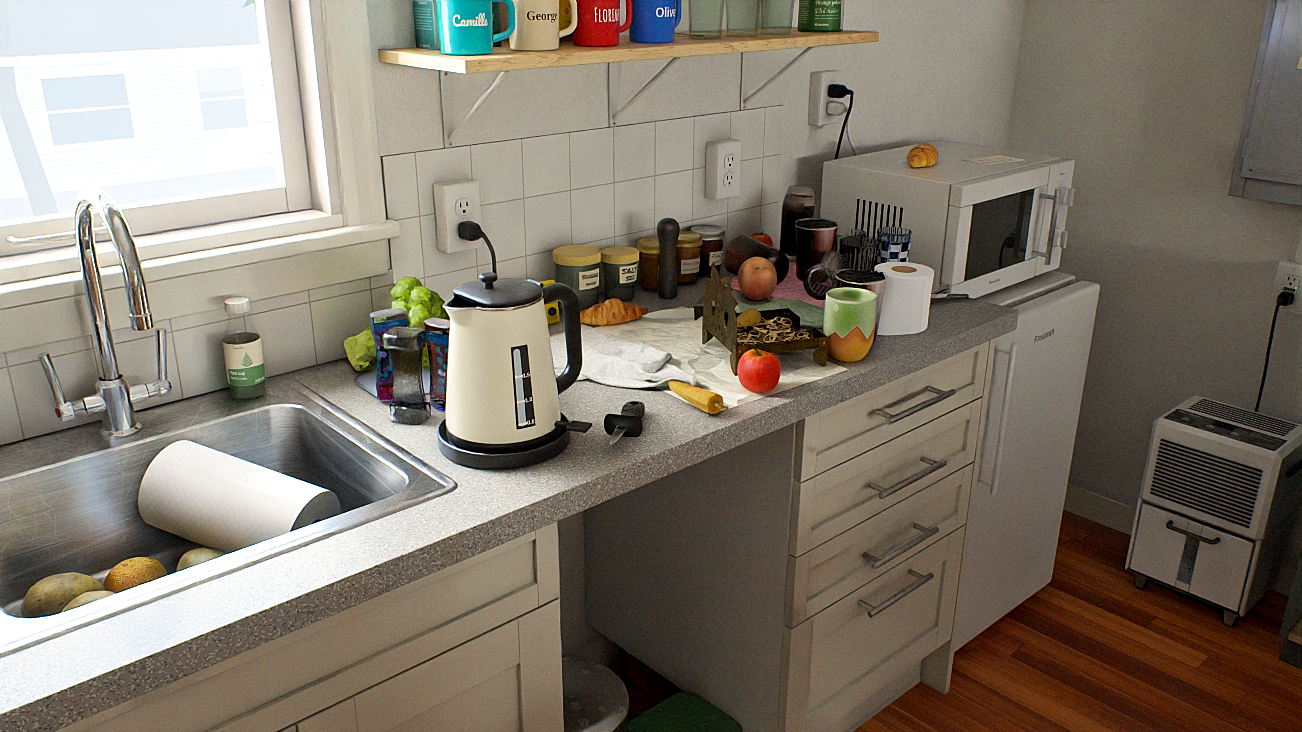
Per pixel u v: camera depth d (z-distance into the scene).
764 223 2.378
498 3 1.683
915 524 2.035
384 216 1.718
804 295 2.074
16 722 0.938
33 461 1.387
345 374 1.686
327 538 1.209
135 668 1.000
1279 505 2.477
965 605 2.390
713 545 1.946
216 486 1.377
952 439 2.068
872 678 2.097
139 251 1.495
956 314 1.980
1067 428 2.504
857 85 2.481
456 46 1.534
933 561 2.138
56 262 1.426
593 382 1.657
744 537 1.876
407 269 1.787
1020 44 2.905
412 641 1.273
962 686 2.377
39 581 1.305
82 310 1.454
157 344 1.473
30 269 1.407
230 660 1.112
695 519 1.968
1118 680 2.398
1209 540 2.511
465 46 1.534
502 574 1.353
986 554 2.392
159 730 1.087
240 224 1.617
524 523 1.289
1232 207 2.601
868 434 1.840
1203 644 2.525
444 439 1.413
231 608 1.079
